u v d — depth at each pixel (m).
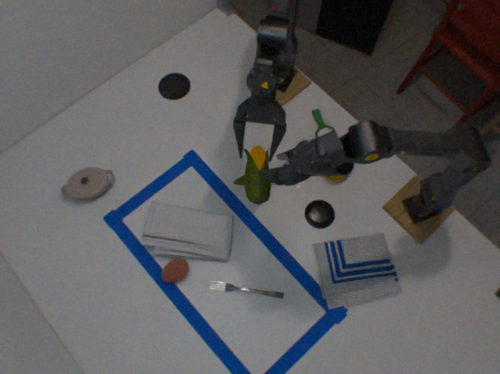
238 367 1.085
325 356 1.098
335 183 1.279
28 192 1.255
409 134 0.756
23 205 1.240
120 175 1.279
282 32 0.837
